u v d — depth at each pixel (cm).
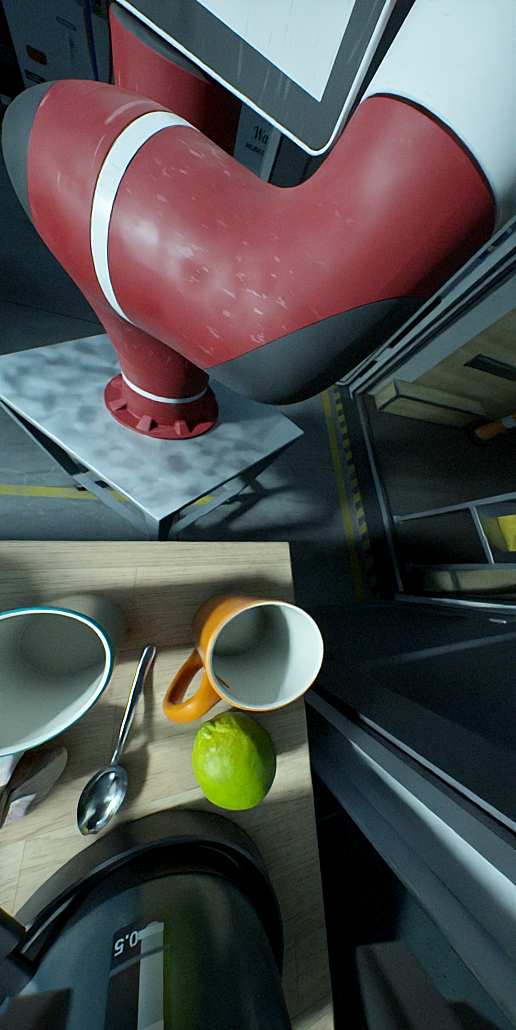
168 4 14.1
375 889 30.7
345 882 31.5
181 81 15.8
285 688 17.1
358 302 15.8
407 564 146.2
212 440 52.7
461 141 11.3
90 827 17.4
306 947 19.3
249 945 14.3
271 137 76.1
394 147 11.8
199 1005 11.6
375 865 33.1
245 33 13.8
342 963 25.2
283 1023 12.6
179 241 15.4
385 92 11.5
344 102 14.2
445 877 19.5
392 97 11.5
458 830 19.2
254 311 16.6
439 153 11.5
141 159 14.1
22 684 17.0
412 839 22.1
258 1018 12.0
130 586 23.5
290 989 18.3
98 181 14.7
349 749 29.5
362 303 15.9
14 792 14.8
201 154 14.4
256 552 28.5
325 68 13.6
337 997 23.1
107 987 11.9
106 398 47.3
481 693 38.0
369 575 136.2
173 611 24.0
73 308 133.2
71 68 151.1
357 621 86.4
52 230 17.5
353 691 38.5
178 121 14.6
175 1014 11.2
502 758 24.6
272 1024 12.2
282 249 14.8
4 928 13.1
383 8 11.8
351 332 17.4
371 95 12.1
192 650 23.4
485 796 20.8
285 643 21.5
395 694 37.1
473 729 30.1
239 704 15.0
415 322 139.5
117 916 14.2
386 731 29.2
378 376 169.3
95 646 20.7
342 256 14.3
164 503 45.2
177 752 20.7
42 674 18.9
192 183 14.4
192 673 20.4
